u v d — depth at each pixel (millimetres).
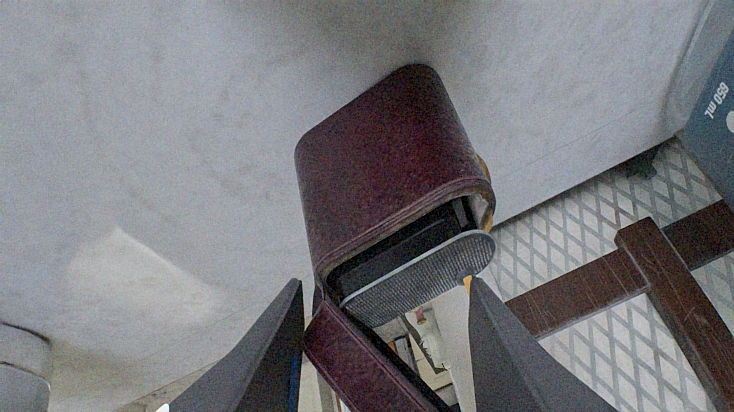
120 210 112
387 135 96
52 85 81
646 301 212
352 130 102
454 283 98
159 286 146
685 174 233
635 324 210
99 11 73
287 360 79
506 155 150
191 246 134
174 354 196
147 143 98
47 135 88
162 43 81
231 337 201
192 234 130
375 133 98
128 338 168
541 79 124
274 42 89
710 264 209
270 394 69
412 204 86
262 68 93
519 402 60
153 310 158
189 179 112
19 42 73
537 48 114
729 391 173
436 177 86
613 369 203
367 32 94
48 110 84
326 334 84
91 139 93
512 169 159
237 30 84
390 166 92
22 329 141
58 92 82
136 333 167
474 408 206
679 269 202
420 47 102
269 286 171
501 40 108
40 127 86
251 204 128
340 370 79
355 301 88
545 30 110
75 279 129
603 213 242
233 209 127
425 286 94
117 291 141
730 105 120
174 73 87
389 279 85
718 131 129
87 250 120
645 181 241
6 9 68
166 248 131
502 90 123
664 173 239
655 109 160
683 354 196
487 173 92
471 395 208
